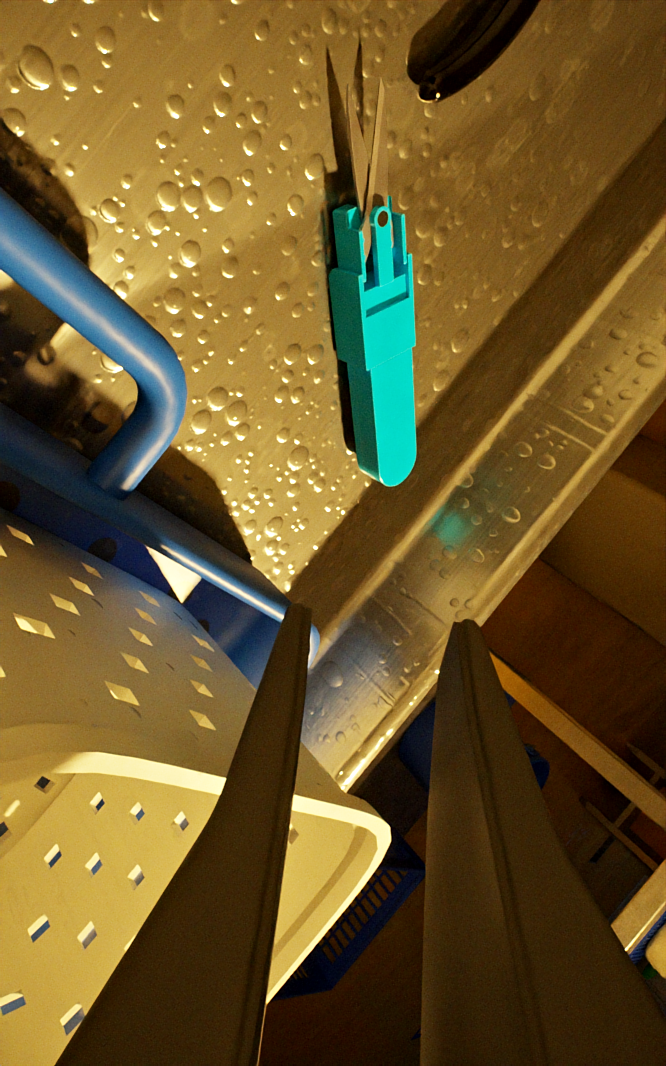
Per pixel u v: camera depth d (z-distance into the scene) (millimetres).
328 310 191
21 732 84
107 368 162
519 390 257
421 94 169
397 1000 3826
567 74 199
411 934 3394
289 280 179
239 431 193
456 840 80
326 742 246
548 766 1688
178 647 157
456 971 77
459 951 77
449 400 239
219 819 67
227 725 135
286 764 72
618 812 4753
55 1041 175
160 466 184
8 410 144
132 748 94
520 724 2863
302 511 223
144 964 57
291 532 225
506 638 2389
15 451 123
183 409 148
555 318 251
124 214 147
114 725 101
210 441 189
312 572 241
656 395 238
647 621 1942
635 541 1920
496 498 249
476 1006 70
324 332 193
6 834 206
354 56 159
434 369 227
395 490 245
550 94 199
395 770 1821
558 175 216
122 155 141
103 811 199
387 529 254
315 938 159
